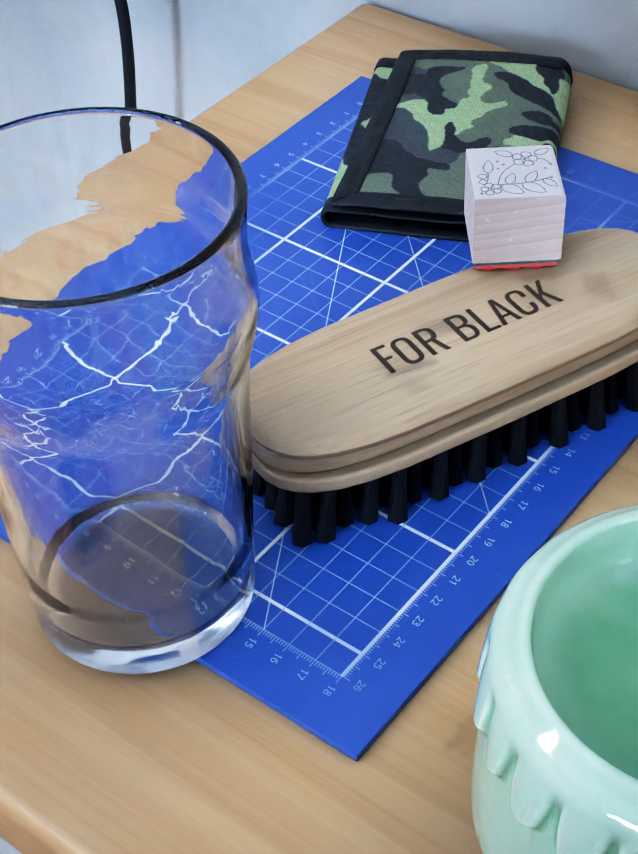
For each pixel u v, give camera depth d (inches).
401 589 18.28
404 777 16.45
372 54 28.07
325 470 18.14
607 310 19.24
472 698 17.19
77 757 16.84
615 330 19.03
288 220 24.06
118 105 36.88
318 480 18.07
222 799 16.35
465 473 19.69
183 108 35.35
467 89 25.68
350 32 28.72
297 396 18.30
